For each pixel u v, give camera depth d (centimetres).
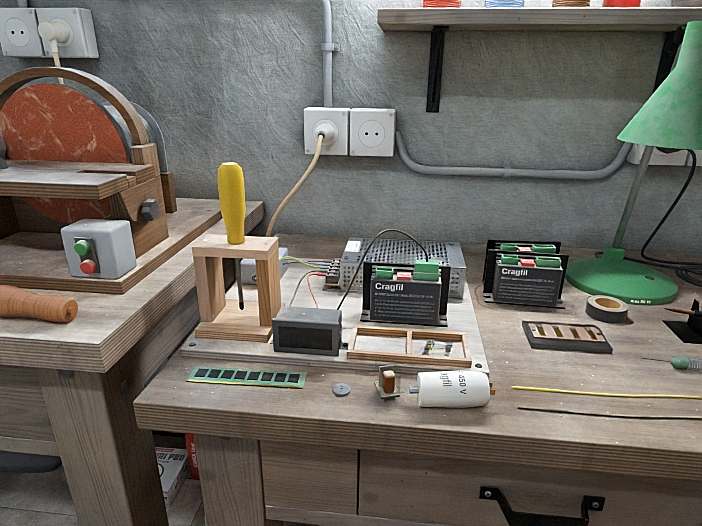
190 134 98.3
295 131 95.6
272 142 96.9
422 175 95.9
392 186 97.4
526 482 53.9
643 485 52.2
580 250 95.9
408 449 48.8
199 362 57.8
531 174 91.4
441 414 49.5
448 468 54.5
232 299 68.3
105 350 49.6
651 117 62.5
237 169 55.9
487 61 86.9
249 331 60.0
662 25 71.5
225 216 57.7
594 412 50.1
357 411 49.8
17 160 67.8
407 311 63.8
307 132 91.2
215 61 92.4
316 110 89.5
